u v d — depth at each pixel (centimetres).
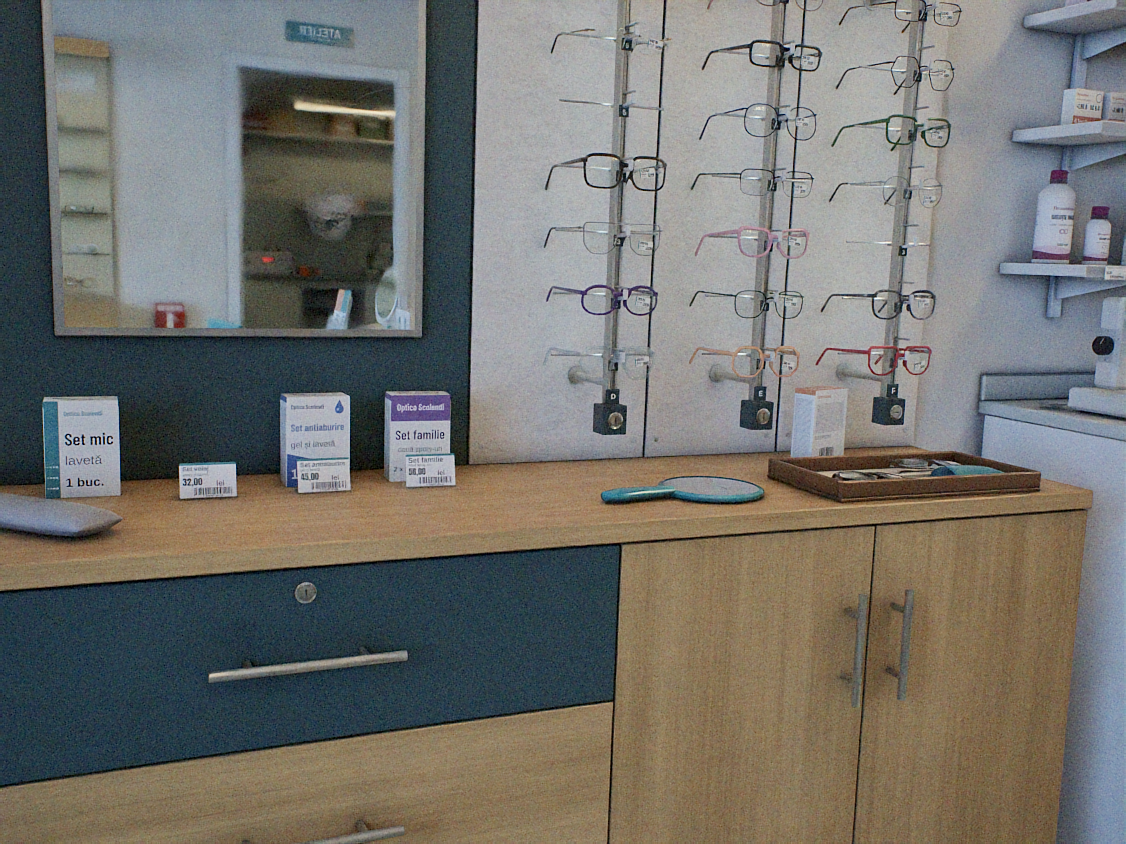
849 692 166.5
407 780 141.2
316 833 137.5
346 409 162.2
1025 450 212.0
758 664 159.4
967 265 216.7
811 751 165.4
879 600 166.2
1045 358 227.8
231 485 152.5
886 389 195.0
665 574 151.3
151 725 128.0
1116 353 205.9
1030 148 218.3
